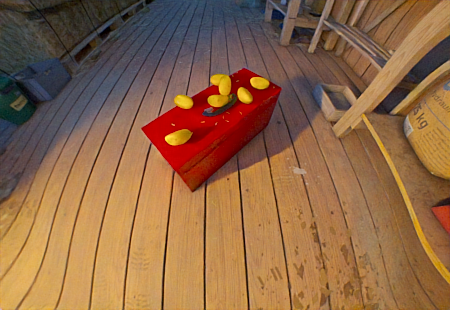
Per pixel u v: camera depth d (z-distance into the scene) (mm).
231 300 406
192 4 2201
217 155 529
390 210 535
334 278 425
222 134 450
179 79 984
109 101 879
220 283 433
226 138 488
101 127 766
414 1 582
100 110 838
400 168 426
